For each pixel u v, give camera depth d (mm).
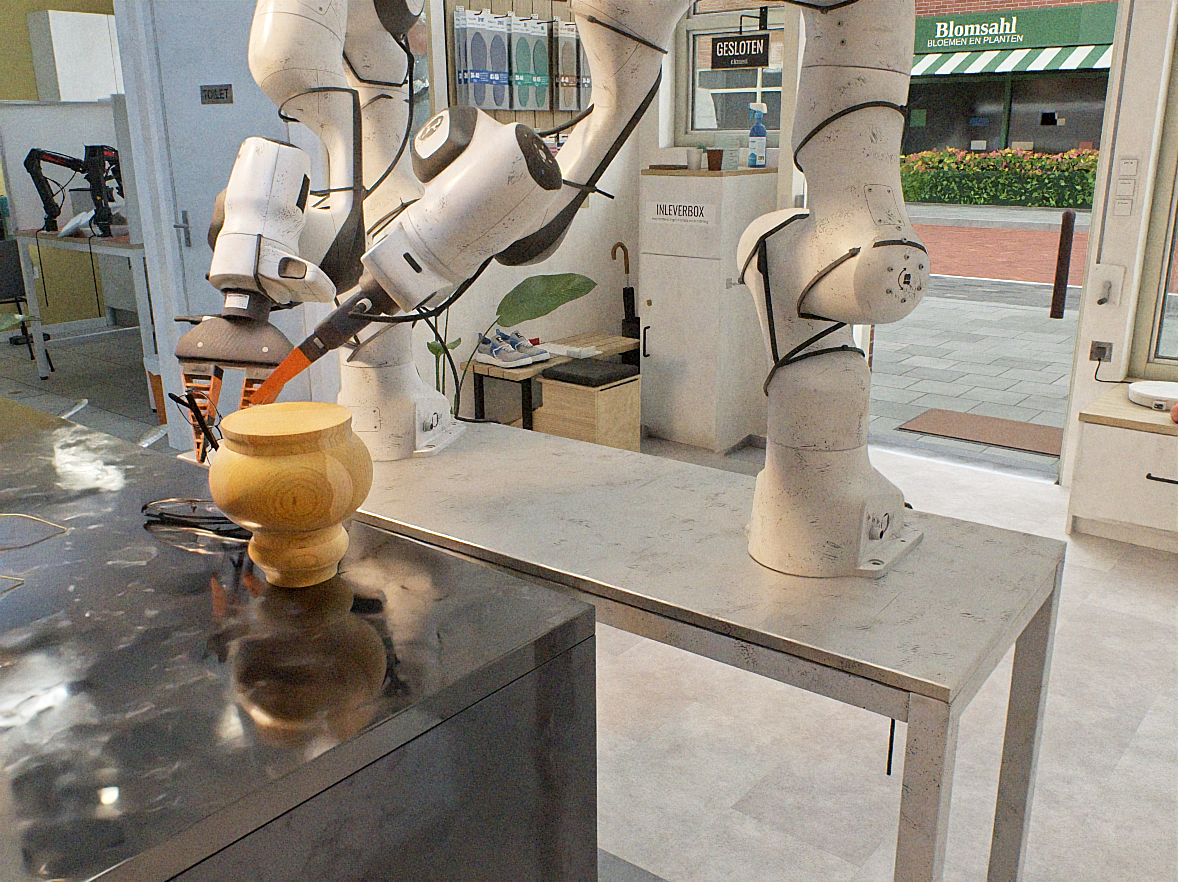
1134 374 4050
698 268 4488
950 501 4039
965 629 1026
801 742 2473
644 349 4724
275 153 1143
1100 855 2082
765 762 2397
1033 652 1260
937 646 993
